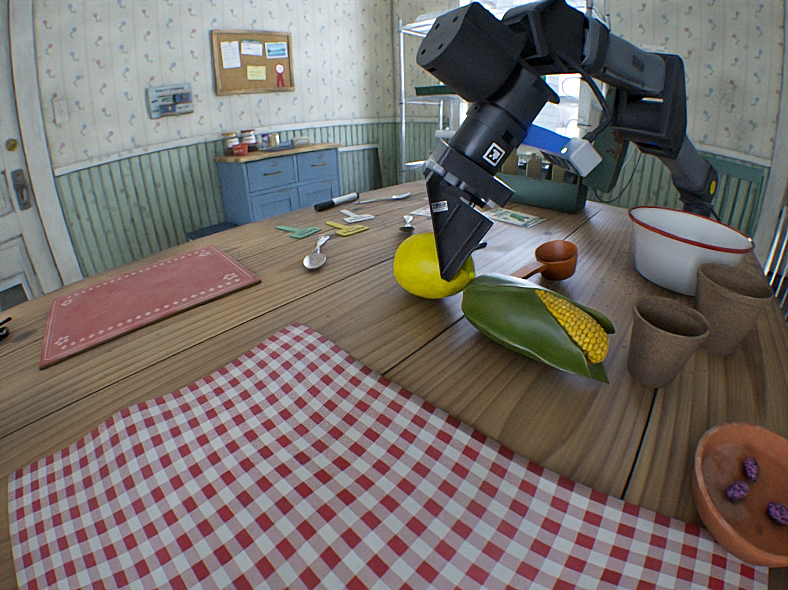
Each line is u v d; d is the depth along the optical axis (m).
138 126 1.520
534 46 0.266
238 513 0.168
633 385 0.251
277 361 0.296
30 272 1.292
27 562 0.106
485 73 0.252
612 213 0.730
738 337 0.252
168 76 1.538
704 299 0.271
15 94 0.980
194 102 1.702
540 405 0.244
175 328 0.346
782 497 0.126
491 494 0.180
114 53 1.277
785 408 0.193
